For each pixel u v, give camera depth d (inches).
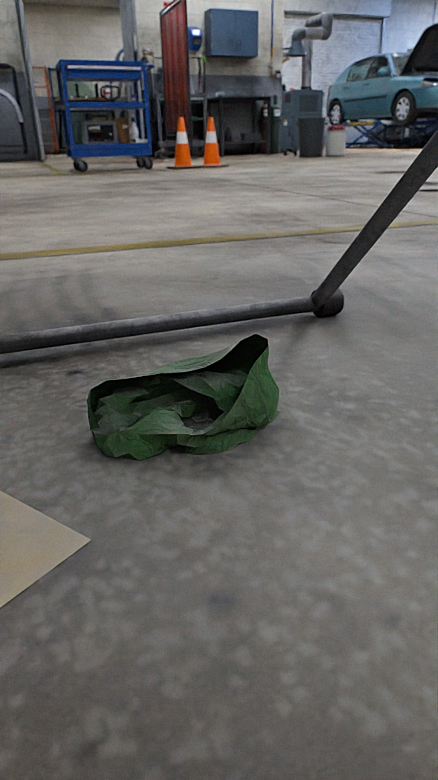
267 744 10.28
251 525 16.09
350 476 18.31
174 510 16.81
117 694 11.26
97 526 16.18
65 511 16.87
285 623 12.82
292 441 20.49
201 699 11.13
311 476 18.35
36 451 20.17
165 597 13.62
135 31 301.65
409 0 567.20
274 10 348.73
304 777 9.73
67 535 15.77
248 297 39.11
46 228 72.25
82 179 163.92
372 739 10.32
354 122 475.16
